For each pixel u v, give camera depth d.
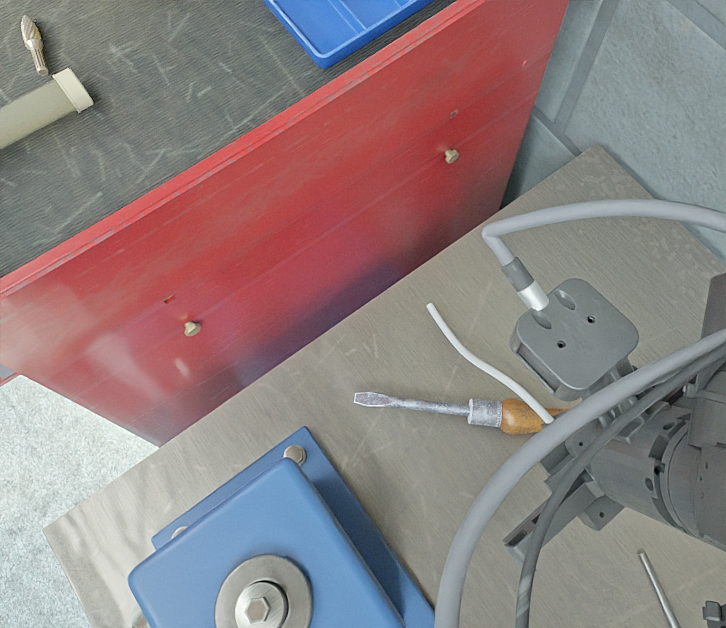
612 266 0.577
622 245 0.584
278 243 0.524
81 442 1.396
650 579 0.490
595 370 0.331
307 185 0.483
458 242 0.589
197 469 0.528
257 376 0.734
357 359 0.555
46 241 0.413
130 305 0.464
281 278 0.577
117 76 0.454
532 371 0.356
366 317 0.567
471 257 0.584
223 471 0.527
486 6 0.450
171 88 0.450
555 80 0.636
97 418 1.412
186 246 0.449
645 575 0.495
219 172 0.409
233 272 0.516
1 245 0.413
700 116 0.523
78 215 0.419
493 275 0.577
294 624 0.364
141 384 0.572
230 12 0.470
